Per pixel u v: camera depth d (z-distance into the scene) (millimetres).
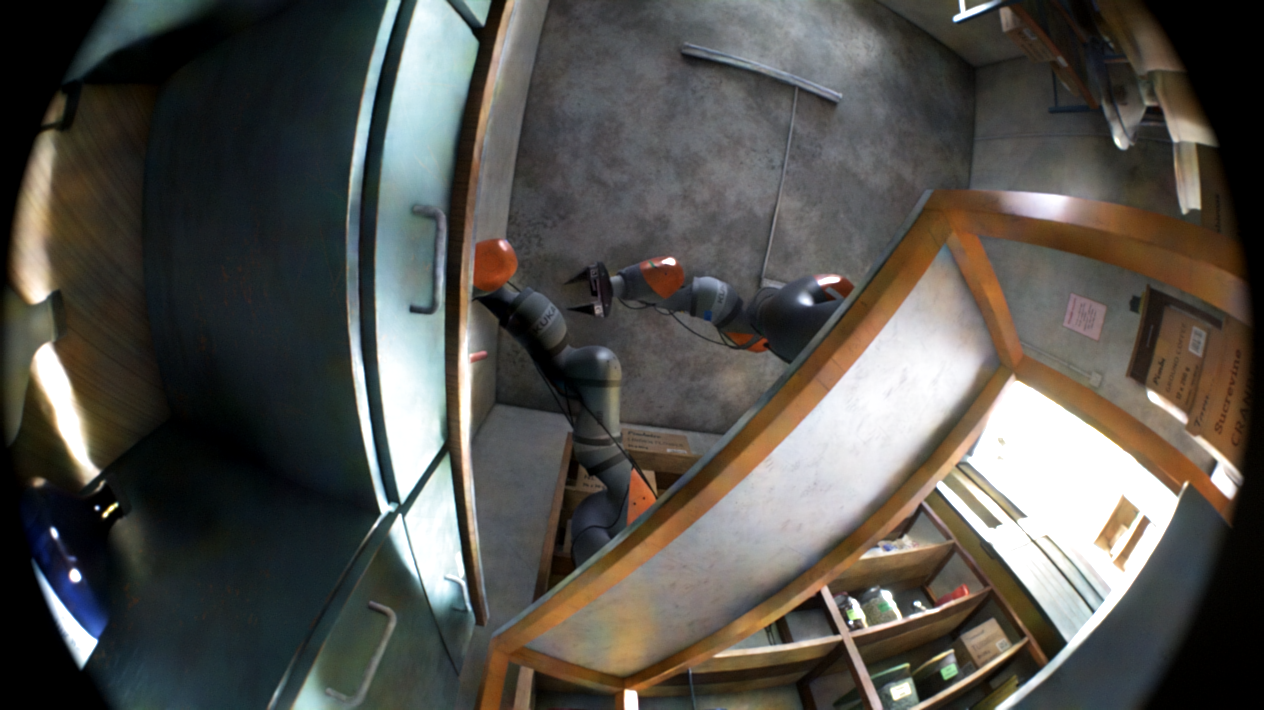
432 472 489
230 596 174
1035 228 191
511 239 2514
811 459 462
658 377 2904
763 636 1328
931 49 1872
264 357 293
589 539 818
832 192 2414
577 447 962
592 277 1015
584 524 877
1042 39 636
